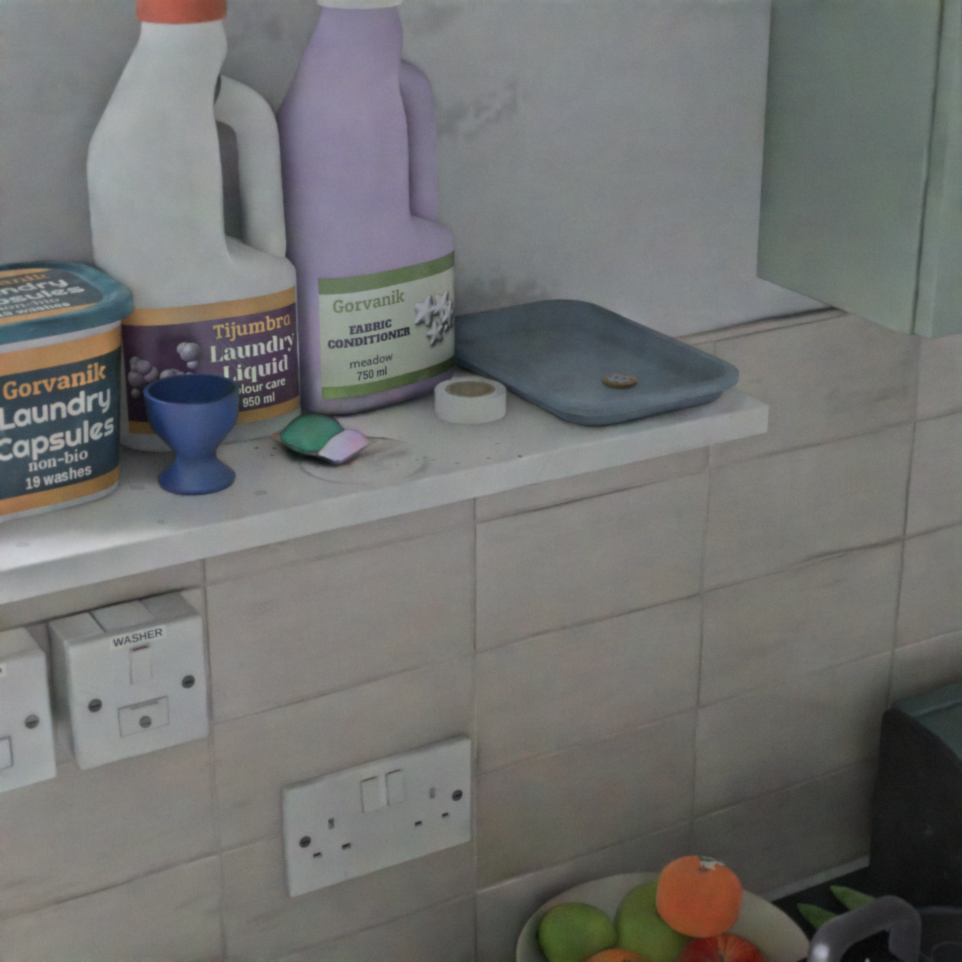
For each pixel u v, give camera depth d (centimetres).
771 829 158.7
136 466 105.0
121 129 100.5
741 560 146.9
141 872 128.1
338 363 110.6
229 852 131.3
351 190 107.2
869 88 125.2
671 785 151.0
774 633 151.3
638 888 144.7
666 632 145.4
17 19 106.3
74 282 100.9
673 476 140.8
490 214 126.2
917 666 161.3
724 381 113.1
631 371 119.1
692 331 138.1
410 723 135.7
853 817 163.5
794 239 134.8
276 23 114.2
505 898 145.8
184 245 102.5
